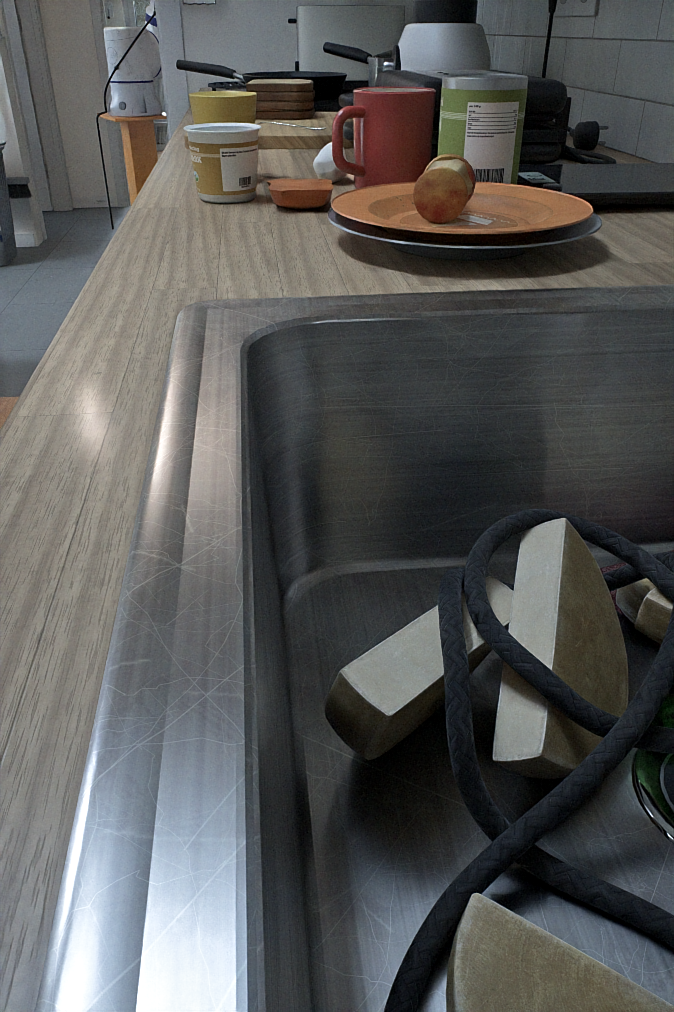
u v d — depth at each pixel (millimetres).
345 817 365
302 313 458
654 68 956
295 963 230
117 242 618
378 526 521
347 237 632
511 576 524
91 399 358
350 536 522
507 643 359
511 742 351
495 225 602
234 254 585
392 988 291
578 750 356
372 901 330
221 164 730
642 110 990
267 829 186
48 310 3418
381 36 1962
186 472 294
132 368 391
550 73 1276
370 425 487
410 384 477
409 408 485
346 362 467
